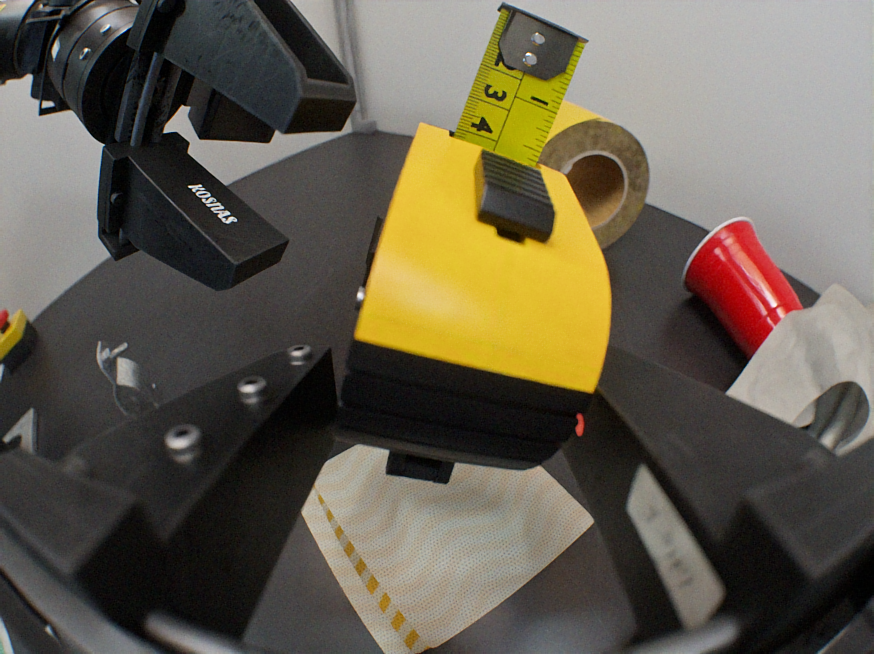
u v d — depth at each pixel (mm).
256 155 624
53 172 321
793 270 309
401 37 537
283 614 144
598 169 339
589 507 65
